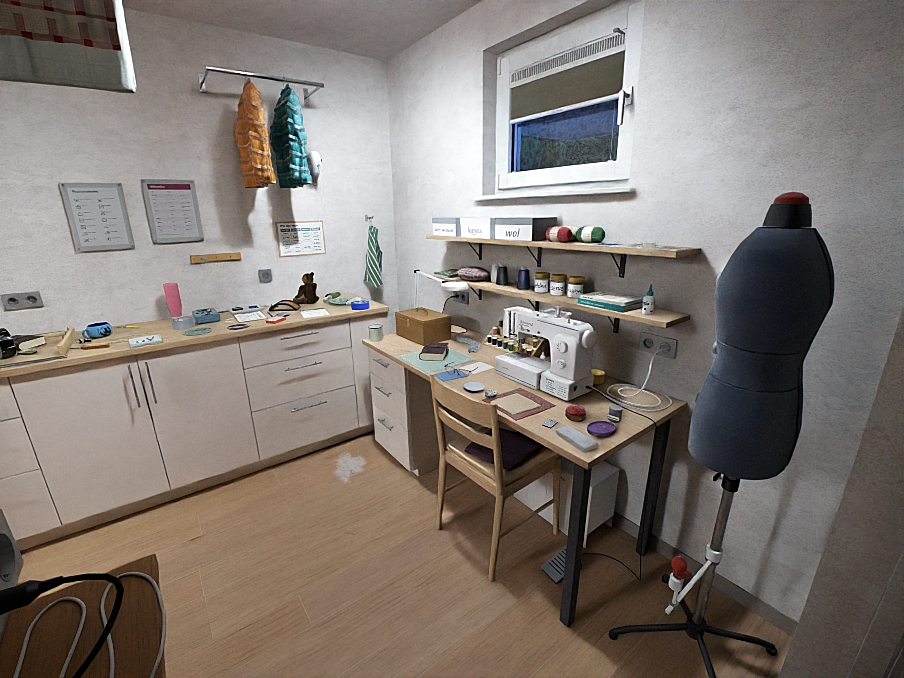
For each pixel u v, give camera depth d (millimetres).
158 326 2229
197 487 2242
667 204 1503
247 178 2328
